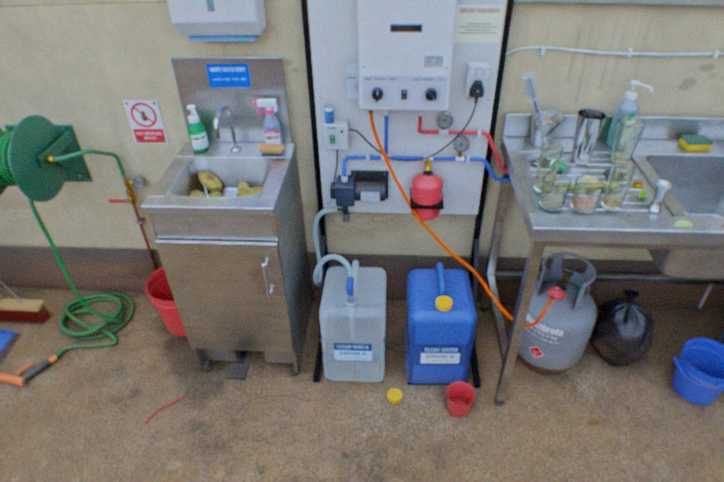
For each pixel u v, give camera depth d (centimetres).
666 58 177.8
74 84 196.9
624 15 170.2
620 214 155.8
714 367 209.6
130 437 198.1
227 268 181.3
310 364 225.2
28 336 240.0
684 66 179.1
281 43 183.2
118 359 228.7
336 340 201.7
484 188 209.2
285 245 185.8
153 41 185.1
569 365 210.9
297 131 204.1
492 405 207.1
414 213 201.7
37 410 207.9
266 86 185.9
